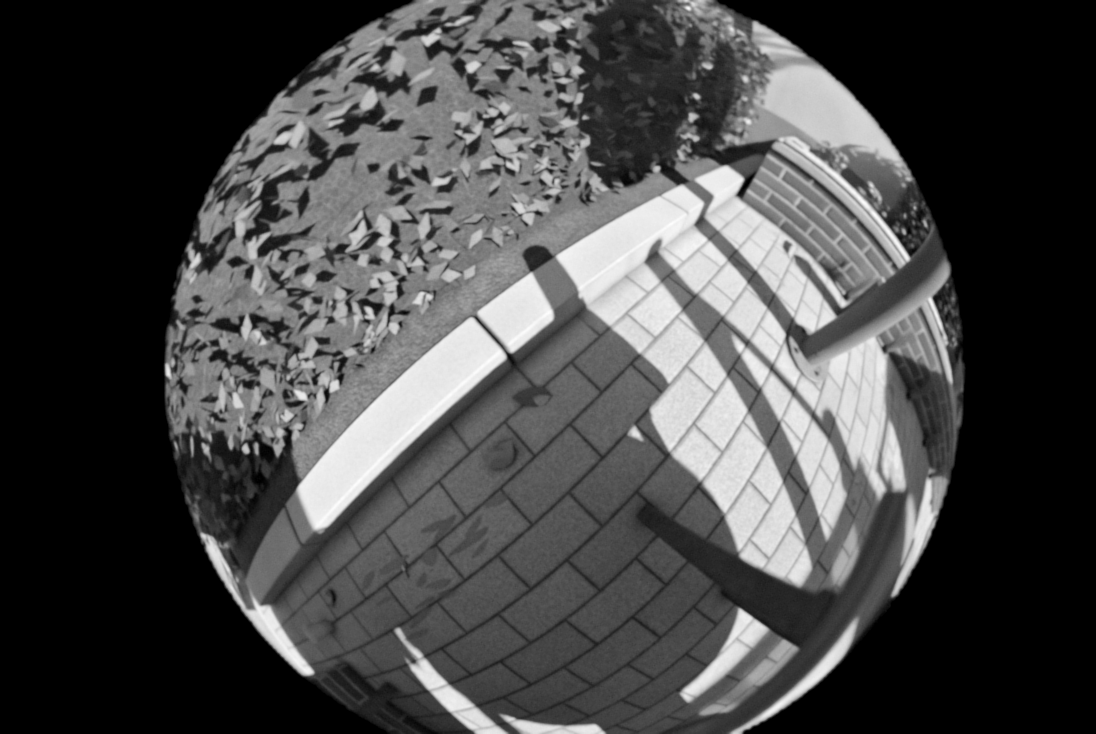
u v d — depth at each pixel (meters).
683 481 0.444
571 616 0.351
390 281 0.373
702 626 0.323
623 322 0.573
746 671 0.237
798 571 0.339
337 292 0.320
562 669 0.299
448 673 0.276
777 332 0.568
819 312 0.602
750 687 0.197
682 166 0.749
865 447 0.431
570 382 0.521
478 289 0.509
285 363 0.292
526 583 0.378
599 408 0.501
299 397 0.338
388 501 0.426
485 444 0.475
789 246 0.720
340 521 0.371
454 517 0.421
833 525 0.366
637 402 0.504
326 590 0.319
